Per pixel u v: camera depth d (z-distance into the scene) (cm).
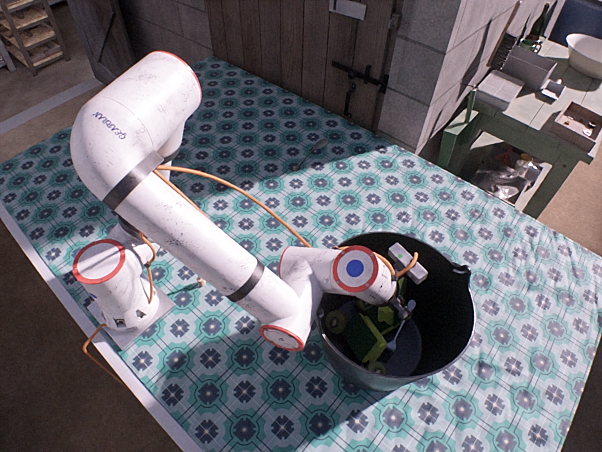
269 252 108.1
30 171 128.5
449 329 80.4
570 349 89.8
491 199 123.0
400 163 133.3
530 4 174.5
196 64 176.5
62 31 401.4
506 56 147.4
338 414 80.8
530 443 76.1
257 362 88.0
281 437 77.7
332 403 82.3
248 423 79.4
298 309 60.8
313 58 151.8
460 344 71.8
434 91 126.8
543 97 169.2
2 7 283.5
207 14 179.2
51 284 100.1
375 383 72.2
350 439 77.5
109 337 90.8
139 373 85.5
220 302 97.8
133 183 48.6
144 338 91.0
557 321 94.9
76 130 47.4
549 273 104.6
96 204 118.8
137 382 84.4
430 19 112.4
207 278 55.7
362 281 60.4
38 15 317.1
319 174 128.8
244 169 129.8
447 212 118.9
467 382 85.2
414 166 132.5
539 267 105.9
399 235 84.4
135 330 91.3
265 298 57.9
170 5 198.5
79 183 124.7
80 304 96.3
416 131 141.9
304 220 115.8
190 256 53.4
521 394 83.1
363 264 61.3
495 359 88.6
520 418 79.6
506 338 92.1
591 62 177.2
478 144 239.4
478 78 166.7
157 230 51.2
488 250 109.6
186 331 92.5
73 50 369.1
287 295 60.3
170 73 55.0
